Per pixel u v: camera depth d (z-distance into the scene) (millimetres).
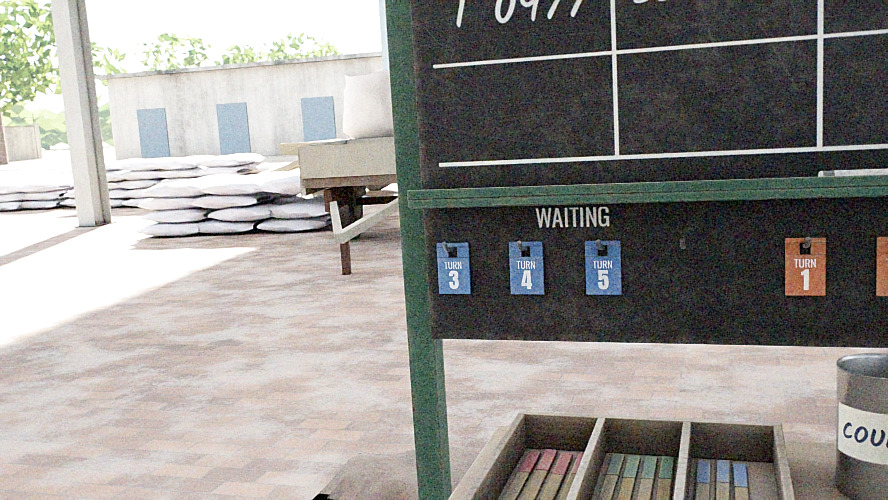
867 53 1000
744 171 1061
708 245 1088
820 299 1059
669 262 1105
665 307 1116
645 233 1108
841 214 1037
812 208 1045
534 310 1168
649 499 875
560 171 1127
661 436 989
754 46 1035
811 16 1011
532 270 1155
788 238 1055
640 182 1100
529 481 947
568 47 1099
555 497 897
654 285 1116
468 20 1131
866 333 1050
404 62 1178
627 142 1096
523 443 1024
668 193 1035
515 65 1122
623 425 1000
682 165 1081
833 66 1013
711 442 973
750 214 1067
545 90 1116
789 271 1060
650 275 1115
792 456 988
